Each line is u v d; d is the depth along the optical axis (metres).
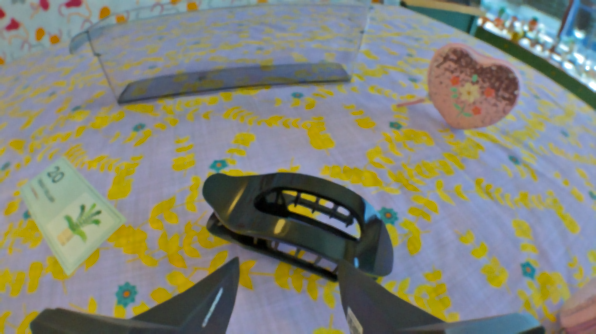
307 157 0.252
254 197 0.164
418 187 0.227
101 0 0.625
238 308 0.149
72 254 0.161
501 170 0.248
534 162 0.261
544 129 0.322
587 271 0.151
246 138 0.271
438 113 0.326
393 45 0.532
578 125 0.349
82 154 0.246
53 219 0.181
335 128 0.288
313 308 0.151
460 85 0.262
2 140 0.263
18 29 0.534
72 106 0.324
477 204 0.213
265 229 0.140
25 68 0.495
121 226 0.185
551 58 1.906
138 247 0.173
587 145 0.301
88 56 0.495
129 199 0.205
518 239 0.183
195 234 0.186
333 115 0.307
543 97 0.418
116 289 0.148
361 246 0.143
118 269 0.159
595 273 0.148
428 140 0.280
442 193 0.222
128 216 0.193
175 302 0.072
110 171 0.229
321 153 0.257
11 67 0.528
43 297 0.132
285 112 0.309
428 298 0.153
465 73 0.251
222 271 0.099
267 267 0.170
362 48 0.498
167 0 0.718
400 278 0.165
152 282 0.155
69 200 0.198
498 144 0.283
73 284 0.144
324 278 0.151
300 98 0.334
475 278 0.161
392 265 0.160
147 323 0.057
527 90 0.431
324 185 0.163
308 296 0.156
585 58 1.676
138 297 0.146
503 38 2.332
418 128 0.296
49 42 0.620
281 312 0.148
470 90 0.257
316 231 0.139
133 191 0.212
